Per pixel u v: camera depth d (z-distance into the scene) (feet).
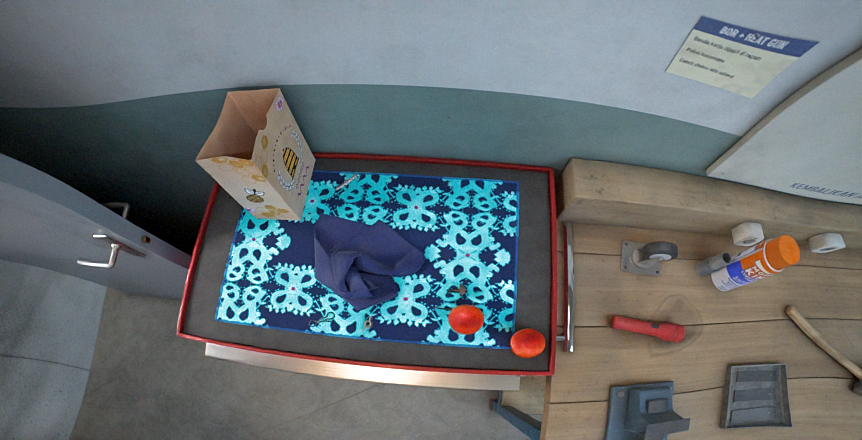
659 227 2.682
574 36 1.432
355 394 4.856
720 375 2.289
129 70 1.621
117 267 3.011
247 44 1.555
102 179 3.138
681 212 2.377
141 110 2.028
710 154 2.143
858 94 1.278
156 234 5.121
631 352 2.387
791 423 2.052
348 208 2.467
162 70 1.666
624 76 1.628
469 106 2.025
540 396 4.289
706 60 1.360
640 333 2.438
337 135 2.388
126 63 1.561
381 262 2.318
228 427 4.544
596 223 2.713
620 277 2.595
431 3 1.336
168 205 3.822
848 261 2.668
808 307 2.483
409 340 2.162
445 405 4.828
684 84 1.577
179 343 4.991
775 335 2.393
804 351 2.331
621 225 2.710
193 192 3.420
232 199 2.483
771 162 1.957
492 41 1.533
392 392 4.884
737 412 2.142
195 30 1.405
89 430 4.304
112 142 2.414
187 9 1.263
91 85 1.709
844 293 2.537
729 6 1.050
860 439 2.067
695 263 2.641
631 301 2.528
